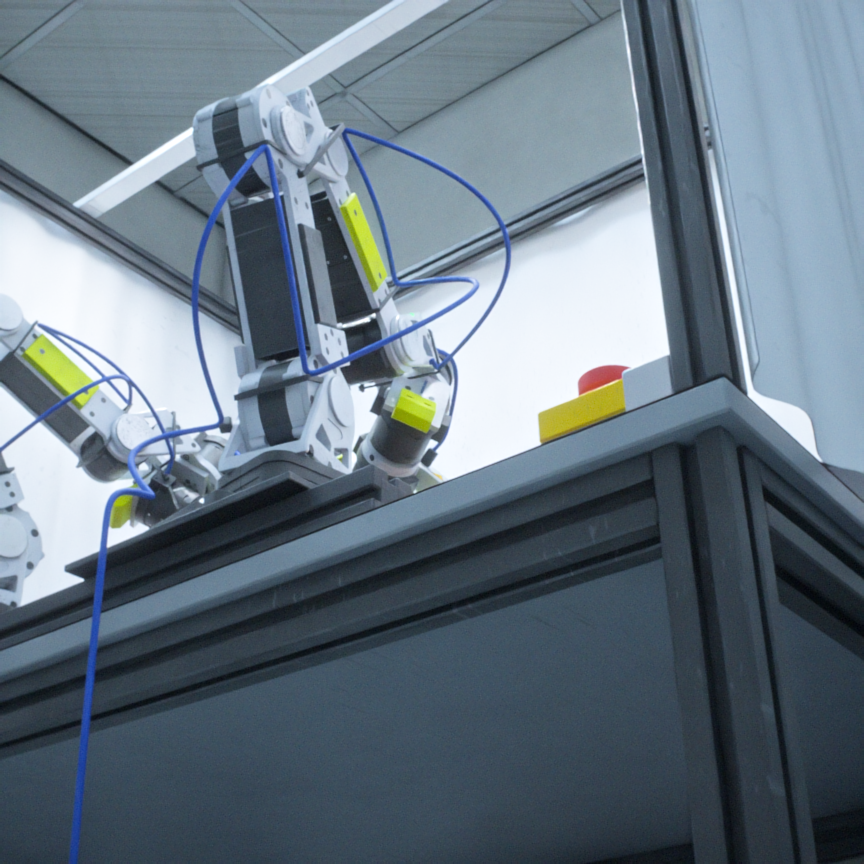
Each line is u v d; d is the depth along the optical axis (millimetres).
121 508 1423
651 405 706
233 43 3207
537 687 1030
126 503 1426
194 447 1467
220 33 3178
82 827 1393
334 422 1050
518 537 753
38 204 2060
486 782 1262
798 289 835
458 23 3170
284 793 1282
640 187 2064
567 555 719
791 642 963
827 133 993
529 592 761
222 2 3095
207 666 858
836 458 777
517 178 3139
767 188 808
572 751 1181
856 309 875
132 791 1269
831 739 1178
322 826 1399
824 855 1412
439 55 3262
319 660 848
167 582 921
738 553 651
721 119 811
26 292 2013
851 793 1348
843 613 829
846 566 779
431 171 3350
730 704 621
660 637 946
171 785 1252
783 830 587
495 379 2100
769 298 748
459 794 1298
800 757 630
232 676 879
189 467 1474
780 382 717
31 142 3297
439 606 776
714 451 682
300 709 1063
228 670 861
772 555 728
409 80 3333
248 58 3252
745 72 859
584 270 2075
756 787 596
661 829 1451
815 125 955
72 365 1404
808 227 874
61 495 1946
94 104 3369
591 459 718
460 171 3279
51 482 1926
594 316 2023
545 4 3129
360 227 1202
